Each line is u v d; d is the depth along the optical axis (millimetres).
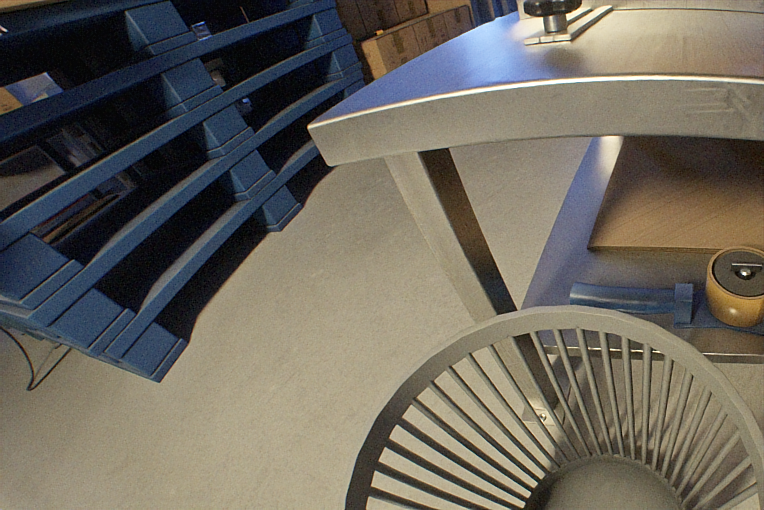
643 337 248
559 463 433
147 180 612
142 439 368
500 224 748
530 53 177
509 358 372
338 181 964
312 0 713
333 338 552
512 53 182
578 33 205
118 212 472
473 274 272
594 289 403
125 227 401
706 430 462
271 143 992
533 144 996
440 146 162
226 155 588
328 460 407
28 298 231
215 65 896
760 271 407
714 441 452
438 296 617
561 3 181
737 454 440
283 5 759
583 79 138
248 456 389
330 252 718
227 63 788
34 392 383
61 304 277
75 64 352
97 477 303
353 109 147
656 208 551
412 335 560
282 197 791
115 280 493
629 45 176
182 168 595
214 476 356
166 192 494
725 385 211
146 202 477
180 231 621
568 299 451
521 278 642
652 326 239
